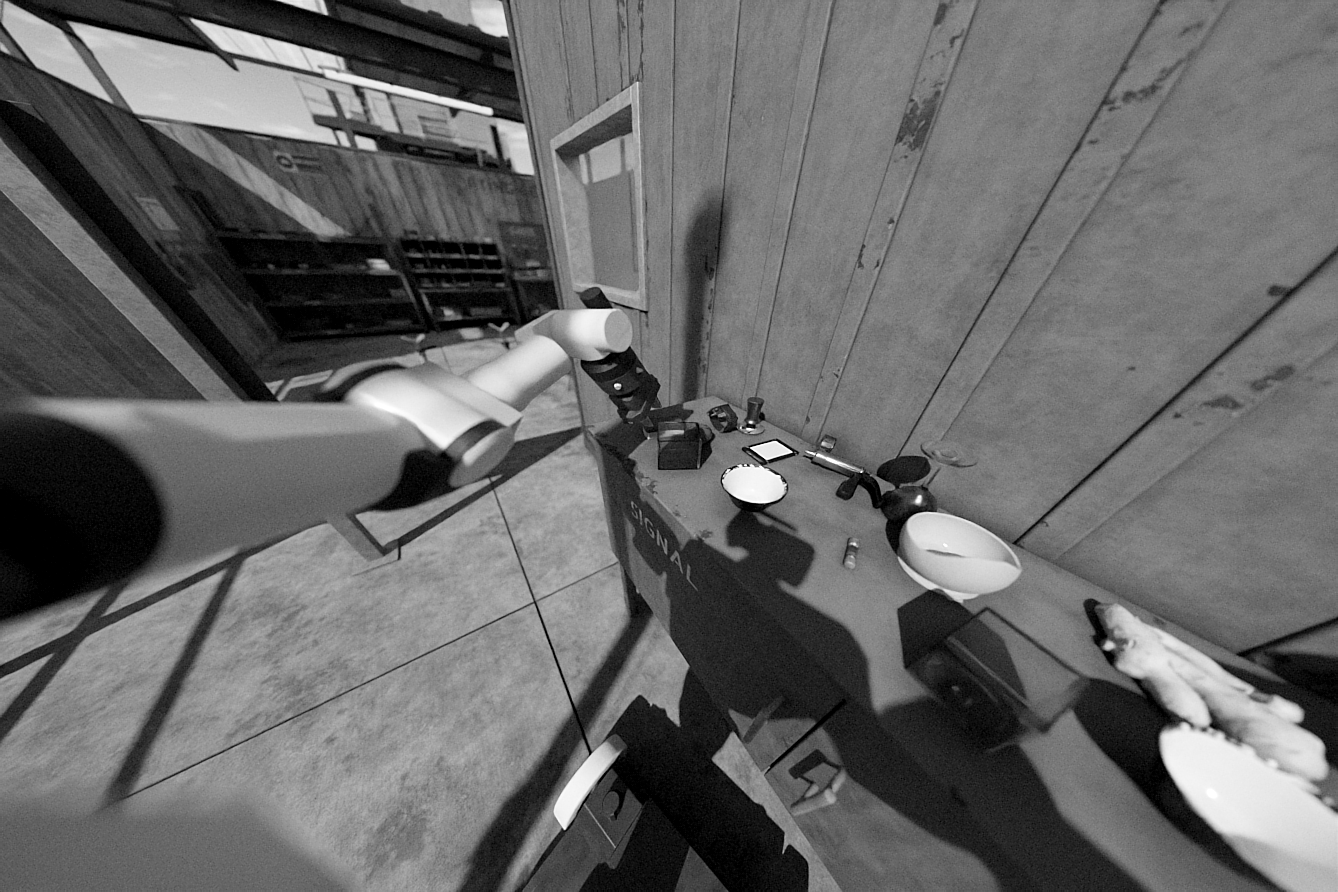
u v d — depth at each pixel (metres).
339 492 0.198
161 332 0.846
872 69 0.439
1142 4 0.283
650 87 0.761
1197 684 0.303
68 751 0.905
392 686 1.068
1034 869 0.221
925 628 0.365
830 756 0.390
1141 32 0.288
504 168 5.138
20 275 0.736
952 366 0.473
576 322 0.439
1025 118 0.353
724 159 0.662
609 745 0.843
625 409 0.600
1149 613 0.393
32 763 0.882
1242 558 0.336
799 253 0.607
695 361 0.981
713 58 0.613
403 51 2.618
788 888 0.758
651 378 0.615
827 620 0.368
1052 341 0.391
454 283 5.414
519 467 2.158
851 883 0.461
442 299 5.539
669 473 0.602
